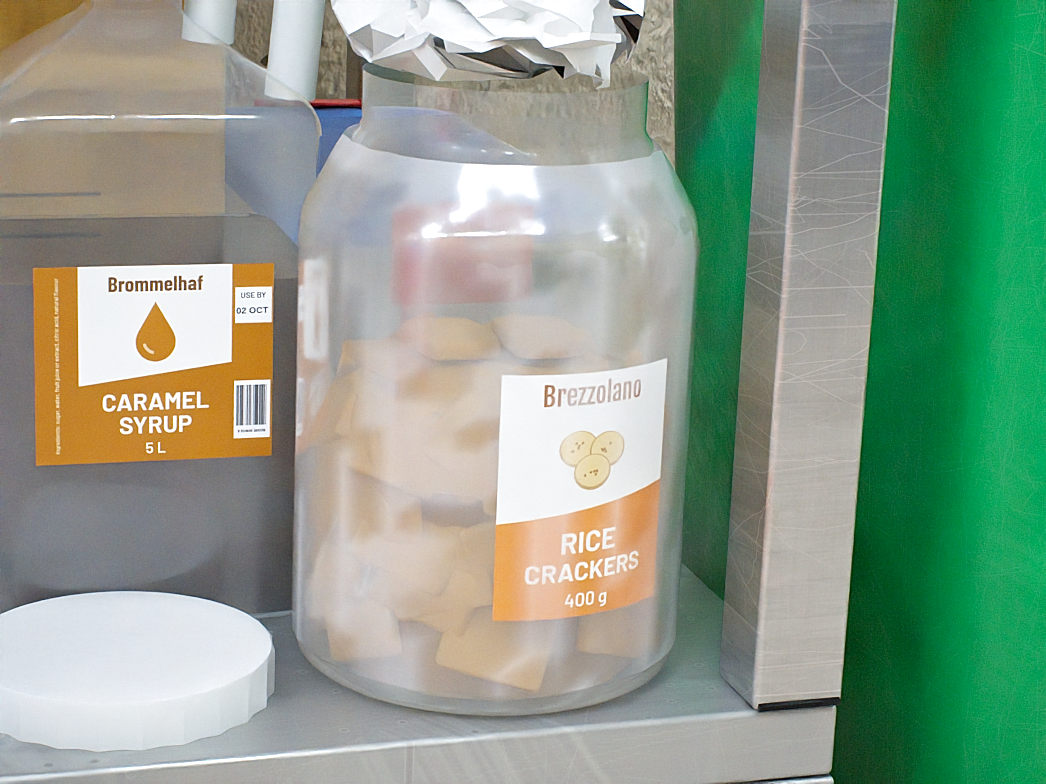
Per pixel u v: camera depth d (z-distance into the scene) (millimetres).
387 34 911
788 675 956
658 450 937
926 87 994
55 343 971
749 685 958
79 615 976
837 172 903
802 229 905
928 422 1021
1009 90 948
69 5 1089
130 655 936
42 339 969
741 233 1208
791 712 963
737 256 1216
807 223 905
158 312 980
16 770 874
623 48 958
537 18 877
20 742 899
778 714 961
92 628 962
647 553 945
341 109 1461
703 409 1284
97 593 1002
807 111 893
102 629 961
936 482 1021
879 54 895
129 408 987
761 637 948
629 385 914
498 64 918
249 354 996
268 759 898
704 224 1258
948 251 990
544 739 931
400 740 915
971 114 963
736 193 1210
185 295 981
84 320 972
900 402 1046
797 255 907
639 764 947
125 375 983
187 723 902
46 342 970
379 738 916
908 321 1031
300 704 945
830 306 917
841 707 1140
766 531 937
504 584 916
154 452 995
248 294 989
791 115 896
